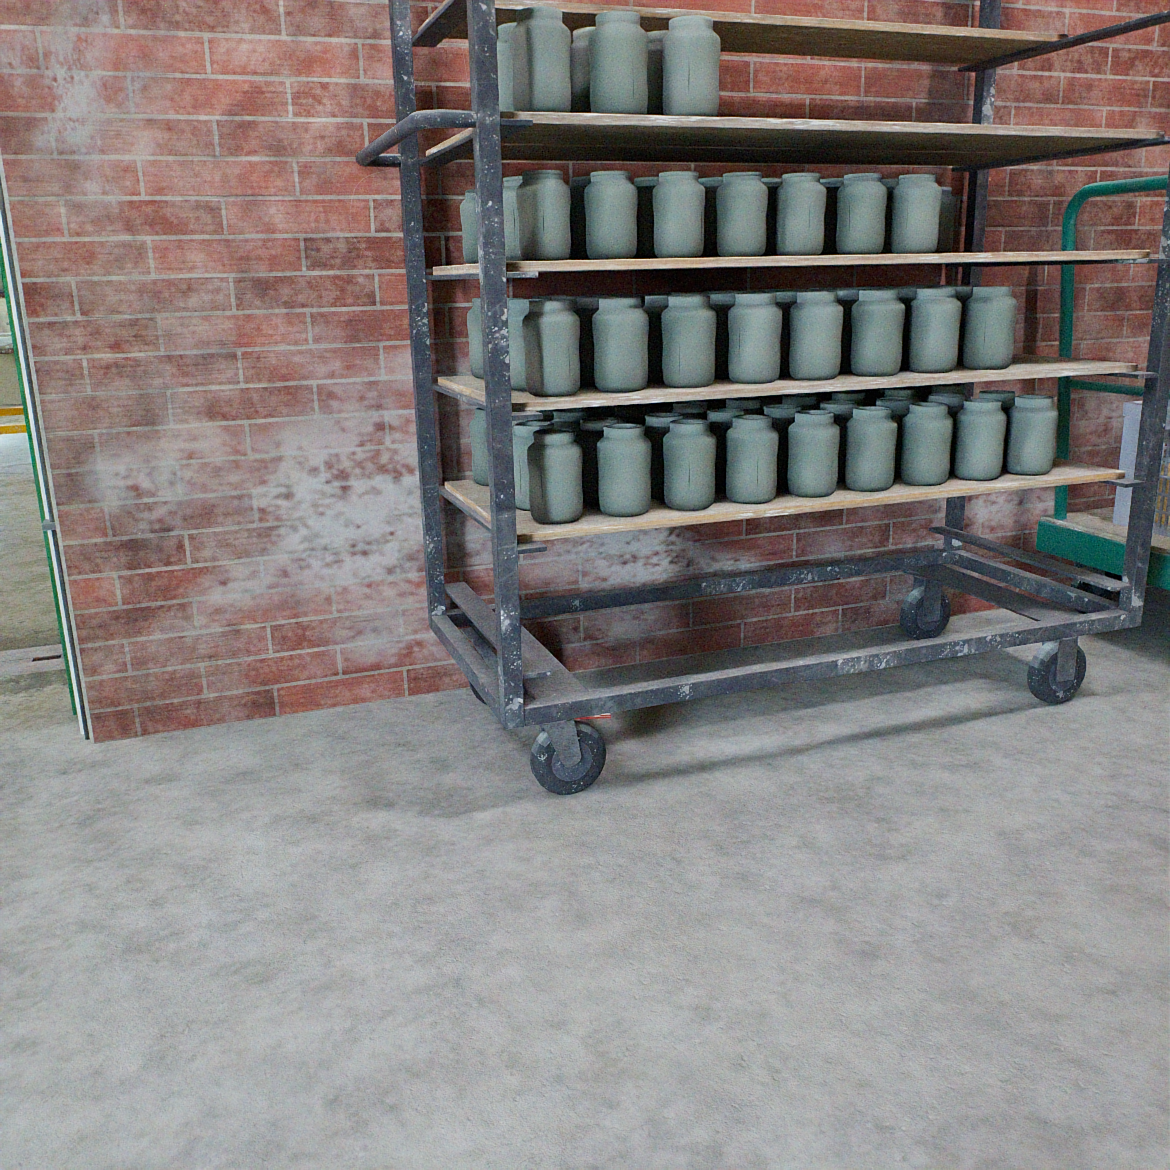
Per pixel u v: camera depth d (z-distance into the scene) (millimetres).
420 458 1988
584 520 1659
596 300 1673
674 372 1650
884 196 1684
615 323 1581
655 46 1604
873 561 2384
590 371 1696
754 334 1663
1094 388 2319
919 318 1777
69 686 2106
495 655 2066
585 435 1732
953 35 1877
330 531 2036
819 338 1698
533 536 1591
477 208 1430
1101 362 1931
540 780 1722
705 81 1531
